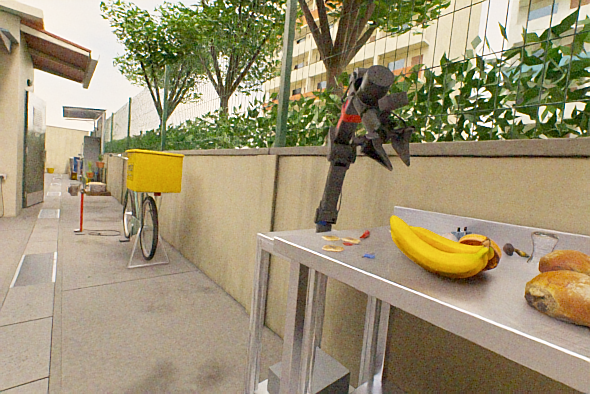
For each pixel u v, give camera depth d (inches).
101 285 88.32
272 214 71.57
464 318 15.33
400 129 25.81
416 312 17.39
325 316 57.39
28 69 204.58
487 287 19.43
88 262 106.55
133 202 135.07
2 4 150.48
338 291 54.90
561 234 29.33
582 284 14.98
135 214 134.68
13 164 165.23
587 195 29.24
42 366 52.72
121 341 61.98
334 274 22.65
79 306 74.83
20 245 118.76
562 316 14.97
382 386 41.41
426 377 41.45
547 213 31.60
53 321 67.13
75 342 60.27
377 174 48.78
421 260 20.26
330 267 23.00
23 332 62.10
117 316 71.70
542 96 44.01
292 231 46.39
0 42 156.70
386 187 47.37
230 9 343.39
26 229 143.85
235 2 363.32
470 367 37.08
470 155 37.48
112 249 124.40
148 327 68.14
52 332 62.99
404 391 40.82
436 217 39.13
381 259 24.12
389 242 31.43
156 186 99.58
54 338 60.99
